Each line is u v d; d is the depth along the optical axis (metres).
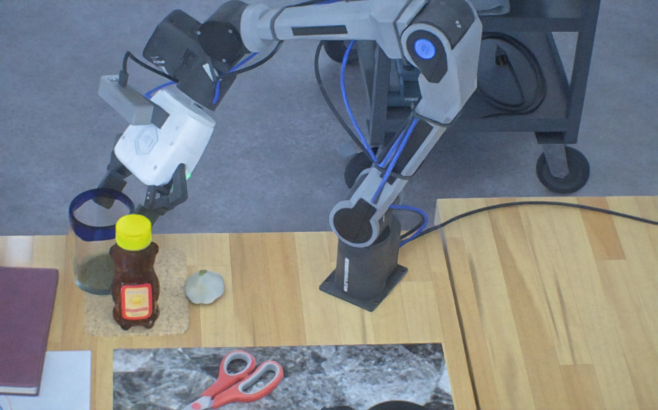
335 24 1.937
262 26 1.987
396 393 2.025
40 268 2.141
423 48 1.877
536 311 2.153
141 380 2.019
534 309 2.156
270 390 2.009
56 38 4.308
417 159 1.991
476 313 2.145
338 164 3.962
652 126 4.146
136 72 4.208
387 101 3.687
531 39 4.048
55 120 4.039
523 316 2.144
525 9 3.662
